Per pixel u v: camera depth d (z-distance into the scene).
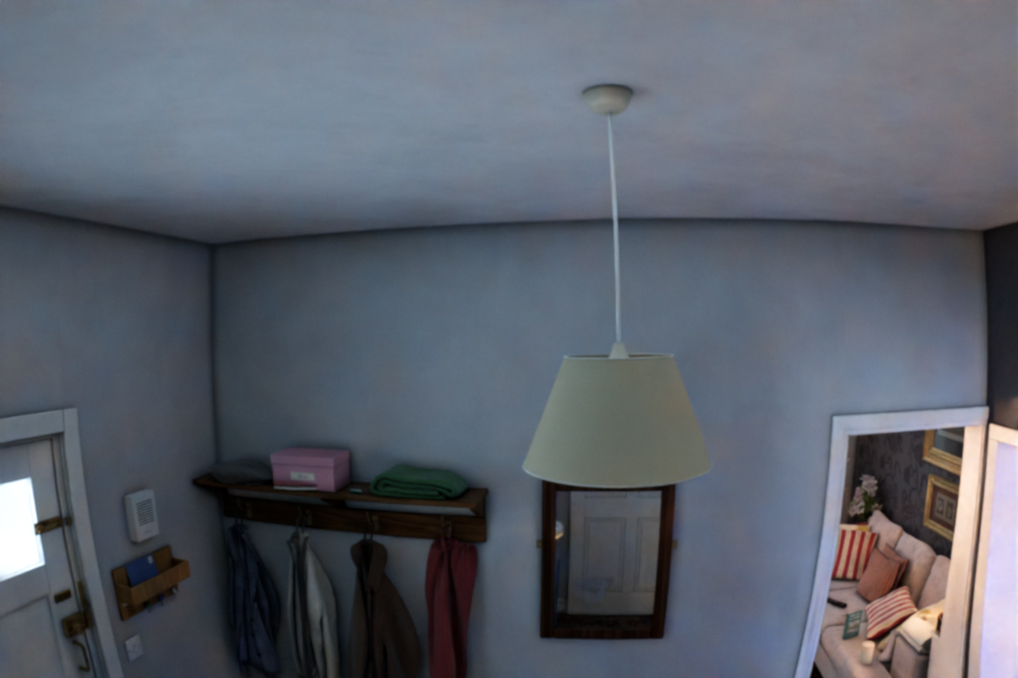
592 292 2.199
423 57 0.822
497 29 0.735
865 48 0.653
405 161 1.391
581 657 2.219
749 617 2.080
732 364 2.099
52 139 0.944
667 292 2.145
